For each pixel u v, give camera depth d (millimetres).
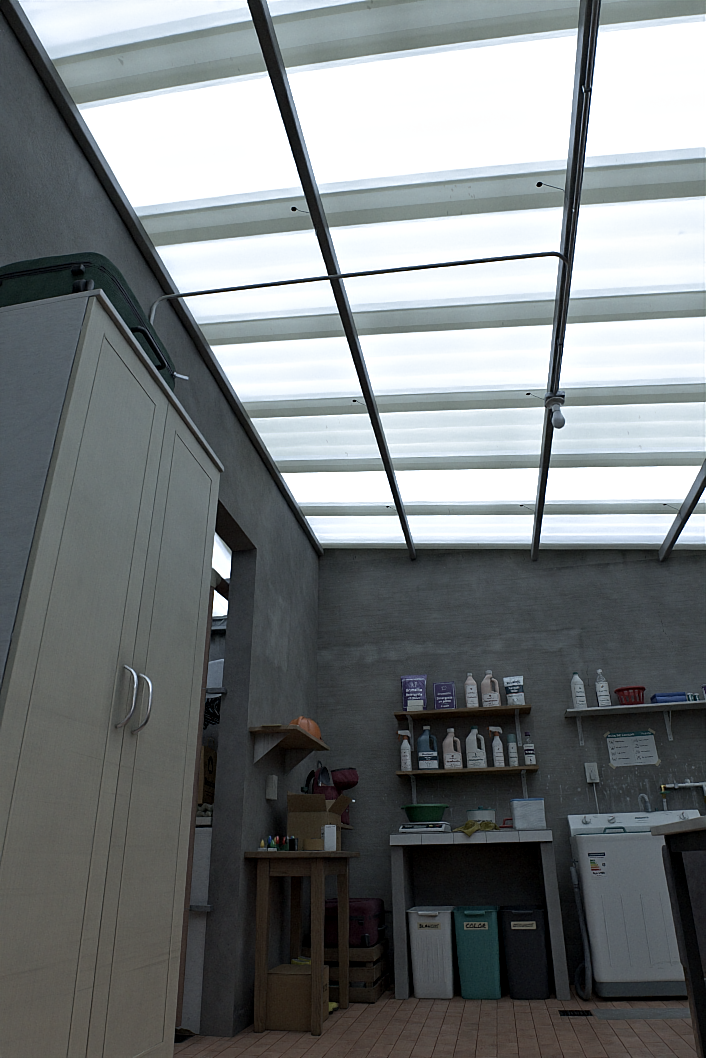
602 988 3309
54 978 1104
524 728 4460
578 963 3813
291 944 3459
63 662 1236
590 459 3871
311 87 2096
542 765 4336
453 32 1884
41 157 2019
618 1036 2635
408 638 4891
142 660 1534
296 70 2023
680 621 4565
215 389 3370
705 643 4469
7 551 1204
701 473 3769
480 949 3542
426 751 4359
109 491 1462
